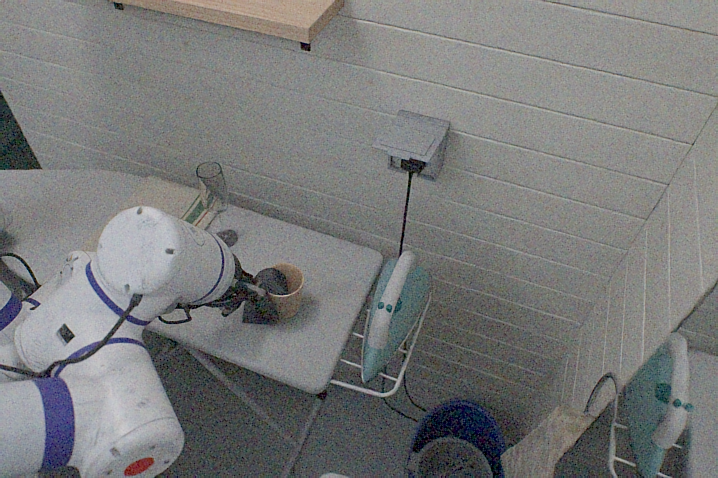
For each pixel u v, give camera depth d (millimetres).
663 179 946
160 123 1351
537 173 1038
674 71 812
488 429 1648
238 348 1068
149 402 528
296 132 1199
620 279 1079
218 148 1336
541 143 988
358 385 1966
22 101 1508
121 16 1148
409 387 1849
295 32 837
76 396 499
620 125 906
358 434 1844
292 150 1244
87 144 1538
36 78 1409
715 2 728
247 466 1762
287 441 1764
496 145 1028
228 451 1793
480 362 1576
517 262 1229
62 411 483
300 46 1035
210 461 1769
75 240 1246
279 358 1055
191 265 601
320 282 1182
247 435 1831
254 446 1807
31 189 1356
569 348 1356
